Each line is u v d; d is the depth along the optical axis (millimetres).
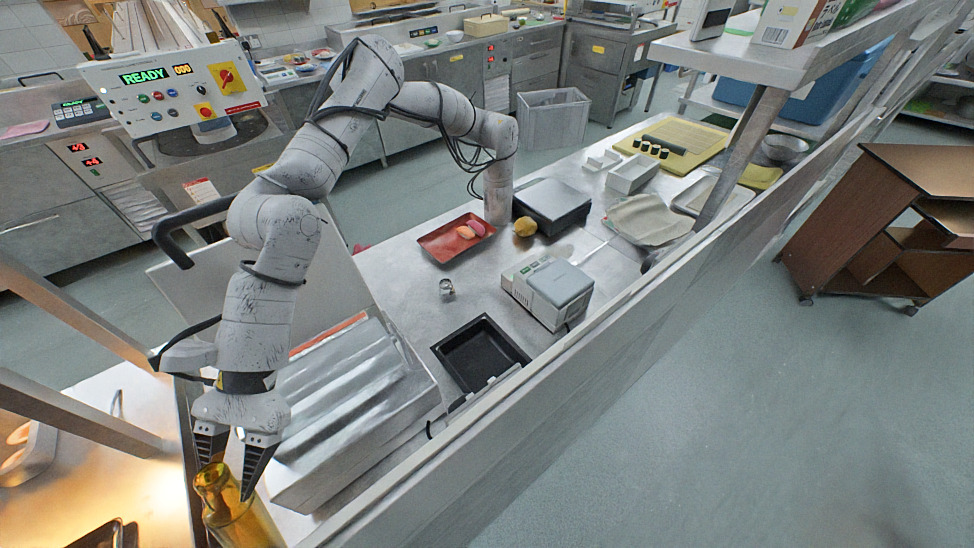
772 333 1740
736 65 552
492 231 1046
